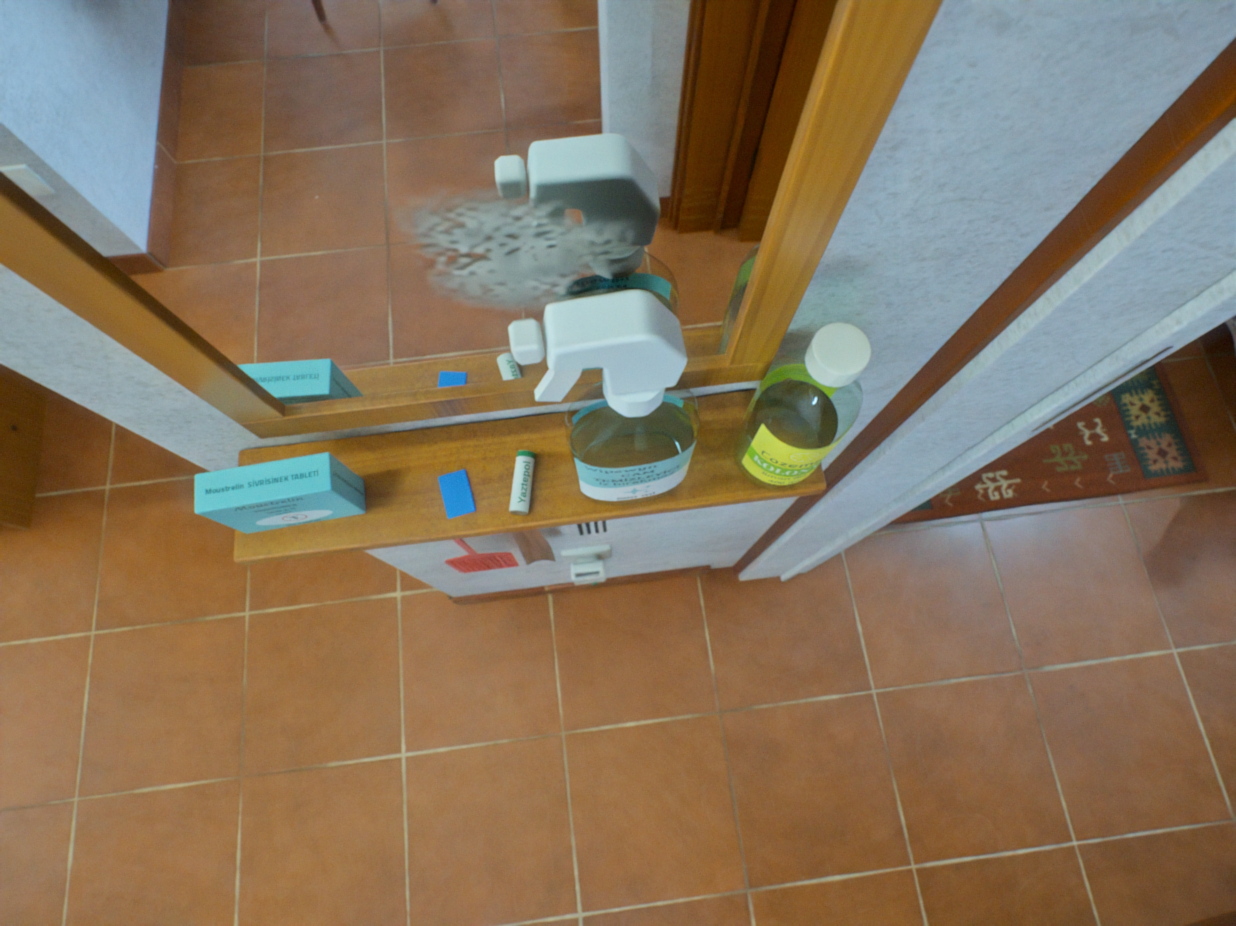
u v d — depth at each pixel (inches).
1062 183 14.38
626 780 56.64
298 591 61.29
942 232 15.54
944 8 10.04
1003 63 11.15
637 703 58.44
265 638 60.07
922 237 15.63
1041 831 55.49
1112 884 54.36
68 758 57.18
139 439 65.61
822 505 36.17
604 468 17.53
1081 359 20.34
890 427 25.93
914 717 58.09
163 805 56.11
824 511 36.85
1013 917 53.69
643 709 58.30
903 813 55.89
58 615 60.67
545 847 55.17
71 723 57.99
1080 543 62.53
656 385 14.24
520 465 21.39
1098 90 11.99
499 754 57.25
